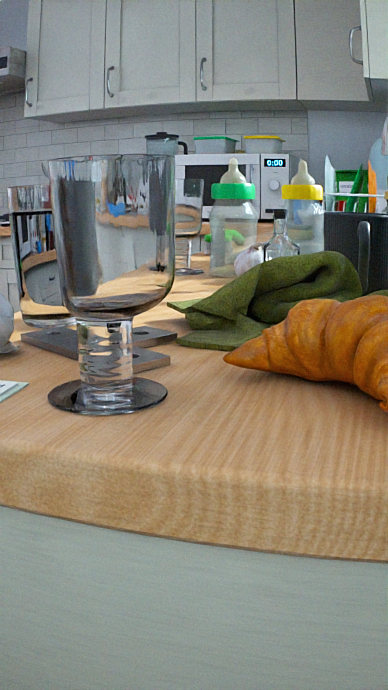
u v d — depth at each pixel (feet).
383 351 1.074
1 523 1.030
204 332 1.653
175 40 8.051
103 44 8.316
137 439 0.978
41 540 1.011
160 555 0.947
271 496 0.846
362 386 1.134
